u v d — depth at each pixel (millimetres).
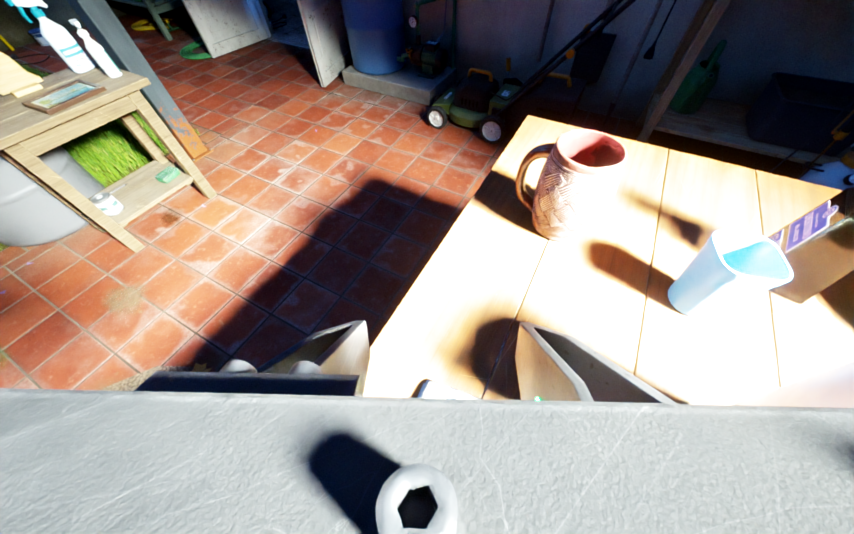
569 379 55
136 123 1466
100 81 1195
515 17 1944
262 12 2912
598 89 2010
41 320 1238
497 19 1997
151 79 1551
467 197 1630
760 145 1489
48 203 1377
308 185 1705
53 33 1143
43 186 1281
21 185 1290
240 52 2833
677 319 383
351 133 2007
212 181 1739
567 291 409
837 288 406
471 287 415
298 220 1547
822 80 1454
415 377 346
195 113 2190
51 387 1082
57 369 1119
